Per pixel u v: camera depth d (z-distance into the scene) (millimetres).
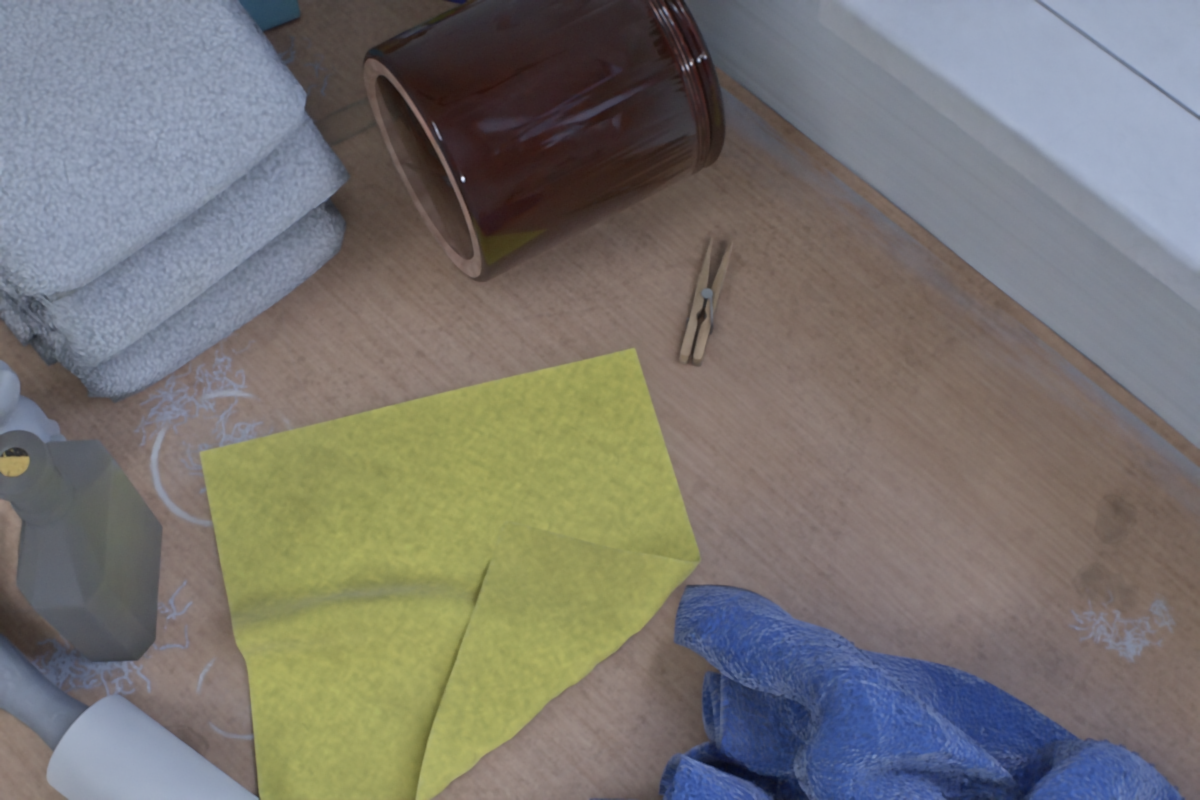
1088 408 791
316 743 741
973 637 749
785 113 860
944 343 807
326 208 823
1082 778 649
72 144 692
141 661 761
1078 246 744
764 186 846
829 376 803
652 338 815
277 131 724
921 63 640
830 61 793
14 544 786
